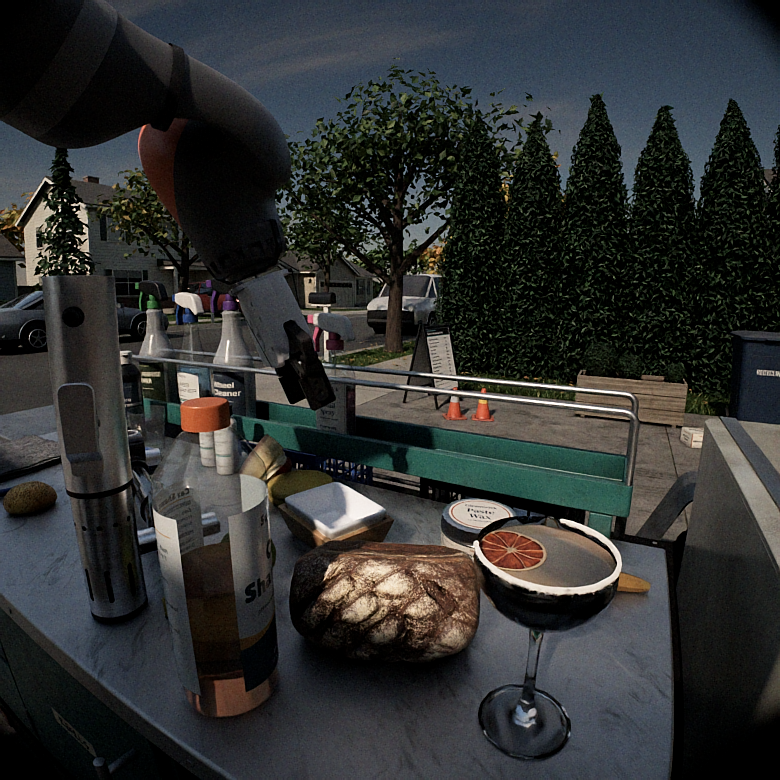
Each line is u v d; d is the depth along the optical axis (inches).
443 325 203.07
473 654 15.40
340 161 311.85
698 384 222.58
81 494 15.22
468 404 200.98
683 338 218.52
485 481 26.05
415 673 14.58
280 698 13.44
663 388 164.14
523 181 252.45
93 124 13.89
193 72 15.36
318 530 21.08
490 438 30.39
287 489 26.85
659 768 10.43
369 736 12.16
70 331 14.31
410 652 14.60
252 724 12.42
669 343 220.09
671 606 38.43
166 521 11.45
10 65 11.08
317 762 11.29
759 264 199.72
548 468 28.80
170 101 14.81
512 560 11.55
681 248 215.66
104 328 15.03
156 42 14.60
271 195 20.31
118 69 13.36
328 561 15.57
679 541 53.64
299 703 13.28
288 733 12.18
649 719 12.18
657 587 18.69
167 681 13.79
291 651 15.50
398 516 25.63
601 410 22.57
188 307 39.06
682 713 27.01
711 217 211.30
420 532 23.90
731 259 203.90
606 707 12.82
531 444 29.13
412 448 28.11
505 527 13.26
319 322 32.69
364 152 308.08
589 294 234.26
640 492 110.09
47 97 12.44
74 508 15.52
